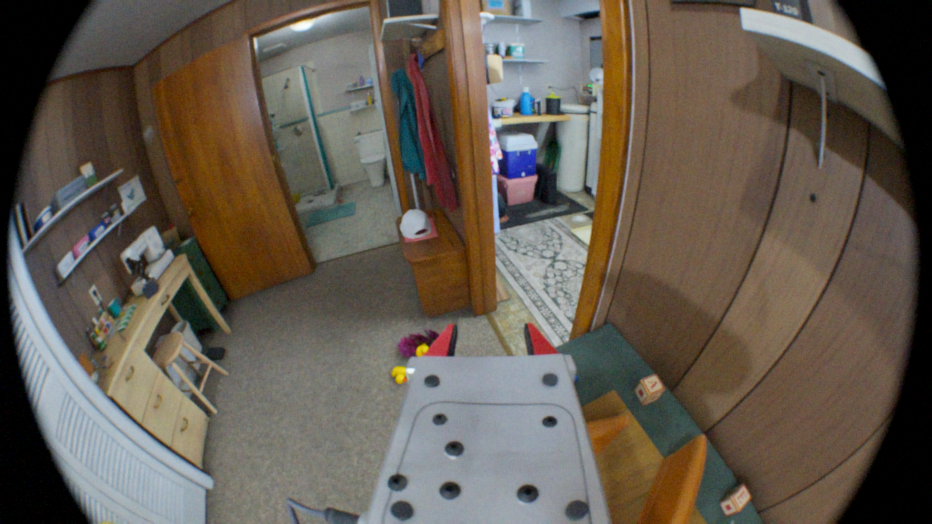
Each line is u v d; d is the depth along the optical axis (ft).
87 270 1.794
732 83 0.531
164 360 2.926
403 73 4.971
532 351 0.493
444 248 5.077
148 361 2.366
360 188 13.346
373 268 7.387
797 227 0.454
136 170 3.451
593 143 9.130
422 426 0.272
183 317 4.978
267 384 4.379
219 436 3.242
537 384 0.323
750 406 0.660
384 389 4.379
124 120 2.576
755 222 0.633
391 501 0.185
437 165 4.499
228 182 5.198
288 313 6.102
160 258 3.627
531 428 0.261
